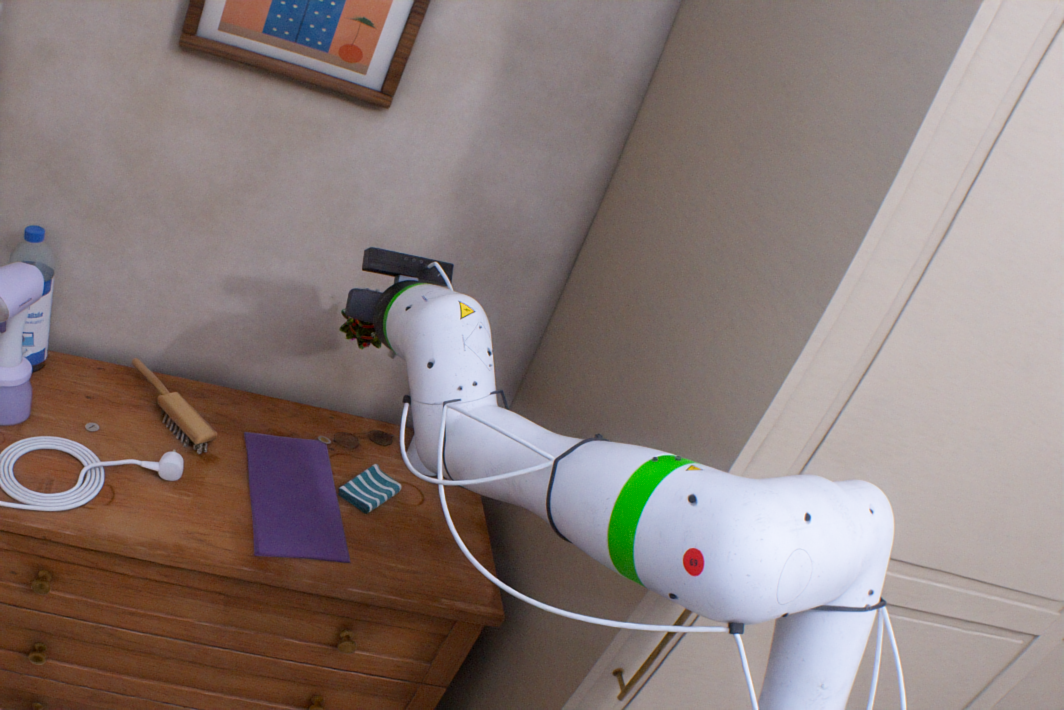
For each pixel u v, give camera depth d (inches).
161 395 58.67
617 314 48.99
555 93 49.68
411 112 51.28
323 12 46.89
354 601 52.17
